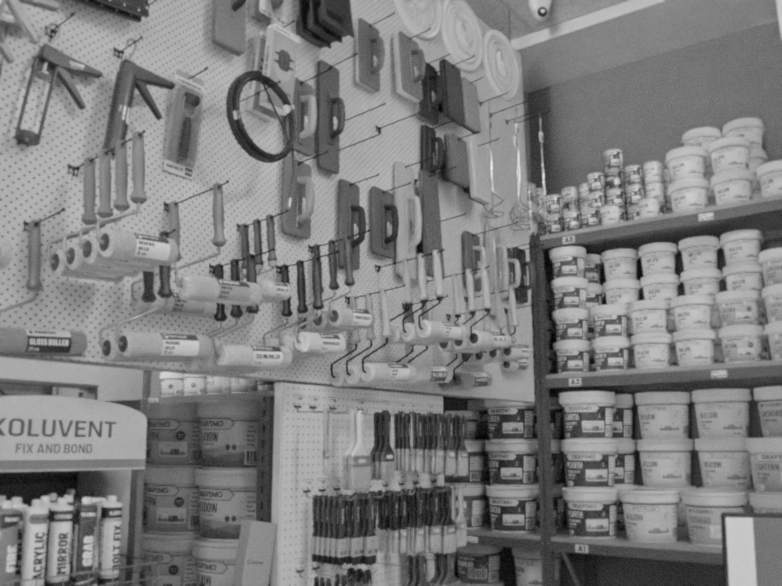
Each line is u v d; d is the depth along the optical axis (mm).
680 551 3490
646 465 3990
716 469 3753
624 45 4513
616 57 4658
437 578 2863
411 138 3209
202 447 2747
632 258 4152
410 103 3235
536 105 5096
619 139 4691
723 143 3679
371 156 2963
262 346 2114
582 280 4073
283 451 2398
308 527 2447
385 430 2625
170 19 2227
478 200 3399
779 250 3423
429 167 3223
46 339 1734
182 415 2879
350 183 2786
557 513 4321
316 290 2351
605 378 3846
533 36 4519
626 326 3927
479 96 3753
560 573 4491
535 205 4348
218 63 2364
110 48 2046
